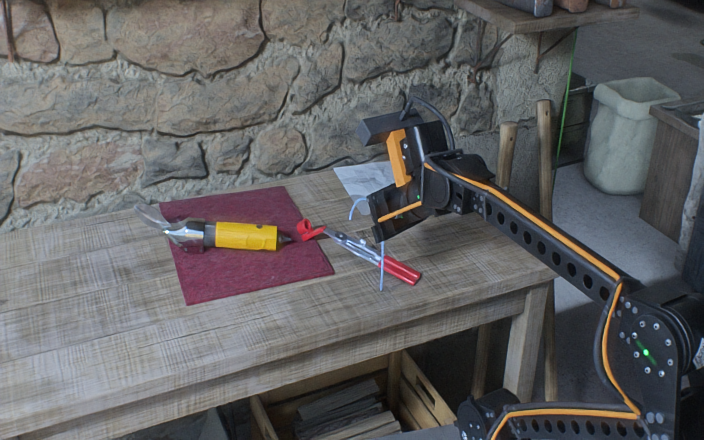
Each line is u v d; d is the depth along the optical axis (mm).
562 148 3769
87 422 1145
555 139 3720
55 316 1248
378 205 1238
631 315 833
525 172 2040
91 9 1415
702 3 6691
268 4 1554
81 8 1405
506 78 1899
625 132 3436
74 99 1448
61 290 1308
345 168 1741
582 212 3427
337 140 1746
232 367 1190
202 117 1573
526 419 1057
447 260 1435
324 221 1539
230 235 1396
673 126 3115
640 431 912
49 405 1078
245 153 1667
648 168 3514
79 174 1516
